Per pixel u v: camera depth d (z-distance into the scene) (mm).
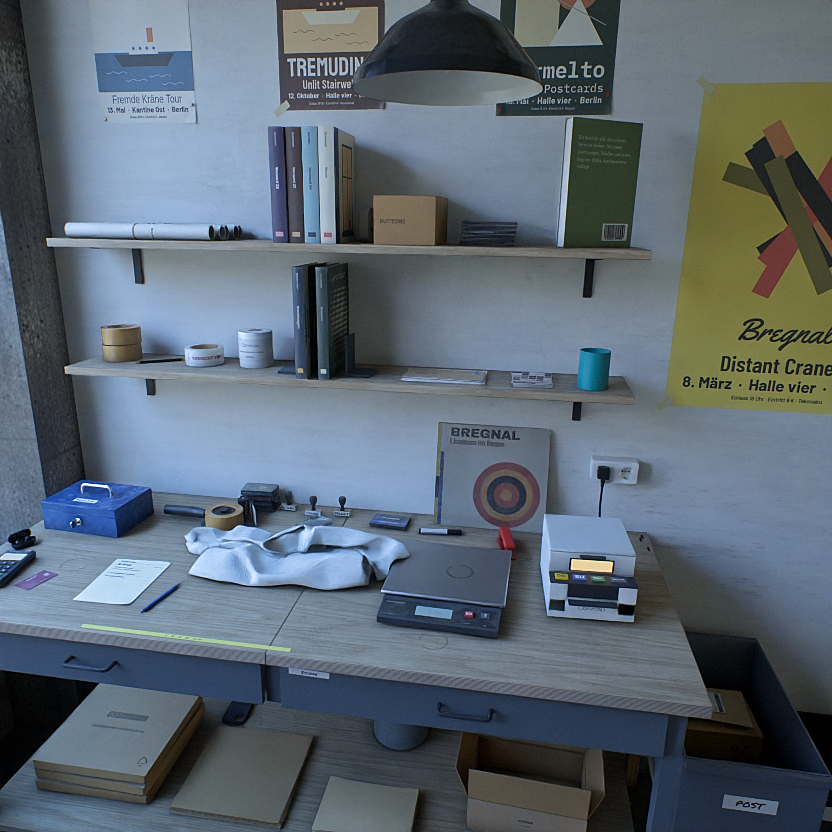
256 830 1796
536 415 1995
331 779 1926
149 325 2121
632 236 1810
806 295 1779
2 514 2181
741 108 1681
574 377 1892
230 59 1852
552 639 1505
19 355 2001
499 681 1366
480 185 1837
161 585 1702
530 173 1807
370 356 2029
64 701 2371
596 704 1342
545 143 1780
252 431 2167
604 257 1607
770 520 1968
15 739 2389
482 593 1602
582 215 1655
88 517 1950
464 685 1382
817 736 2069
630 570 1582
